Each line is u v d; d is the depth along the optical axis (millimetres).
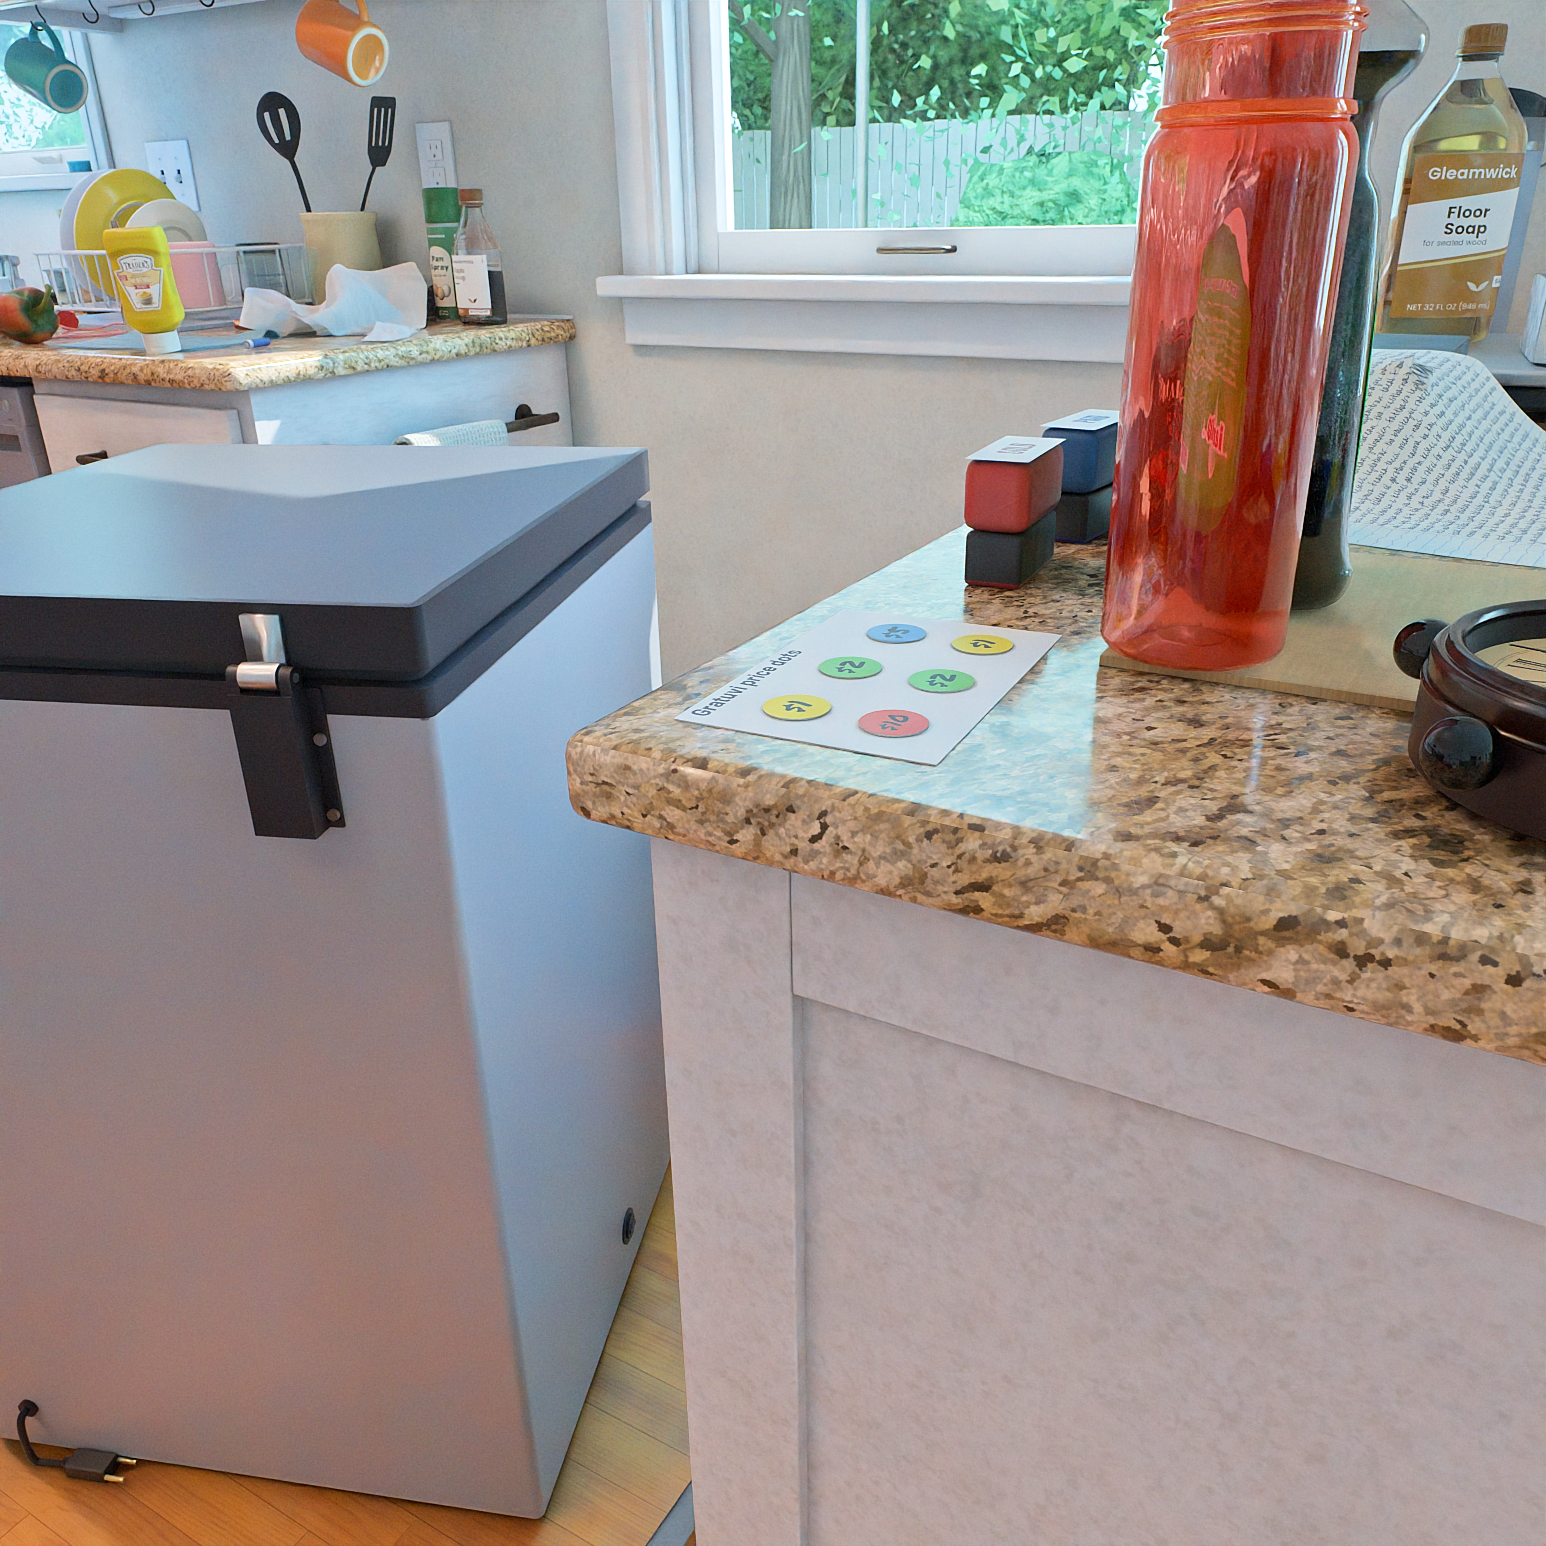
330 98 2080
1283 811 381
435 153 2007
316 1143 990
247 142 2205
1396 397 772
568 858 1109
